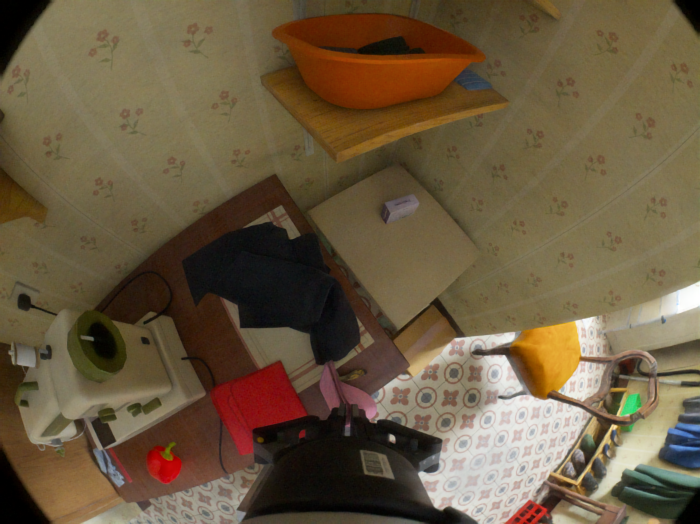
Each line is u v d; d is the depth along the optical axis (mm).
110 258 312
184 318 375
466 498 815
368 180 683
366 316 420
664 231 160
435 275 601
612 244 283
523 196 444
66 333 102
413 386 1058
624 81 114
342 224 623
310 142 495
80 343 104
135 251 365
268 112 358
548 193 381
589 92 186
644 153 150
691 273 110
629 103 130
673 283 156
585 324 1264
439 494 832
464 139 497
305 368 377
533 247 488
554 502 665
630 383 948
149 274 391
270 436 114
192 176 357
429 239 636
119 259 337
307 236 443
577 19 106
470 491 835
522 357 746
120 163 215
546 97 264
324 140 232
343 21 234
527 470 873
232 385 345
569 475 722
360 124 245
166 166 295
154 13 82
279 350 382
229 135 345
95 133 143
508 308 681
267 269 411
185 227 442
